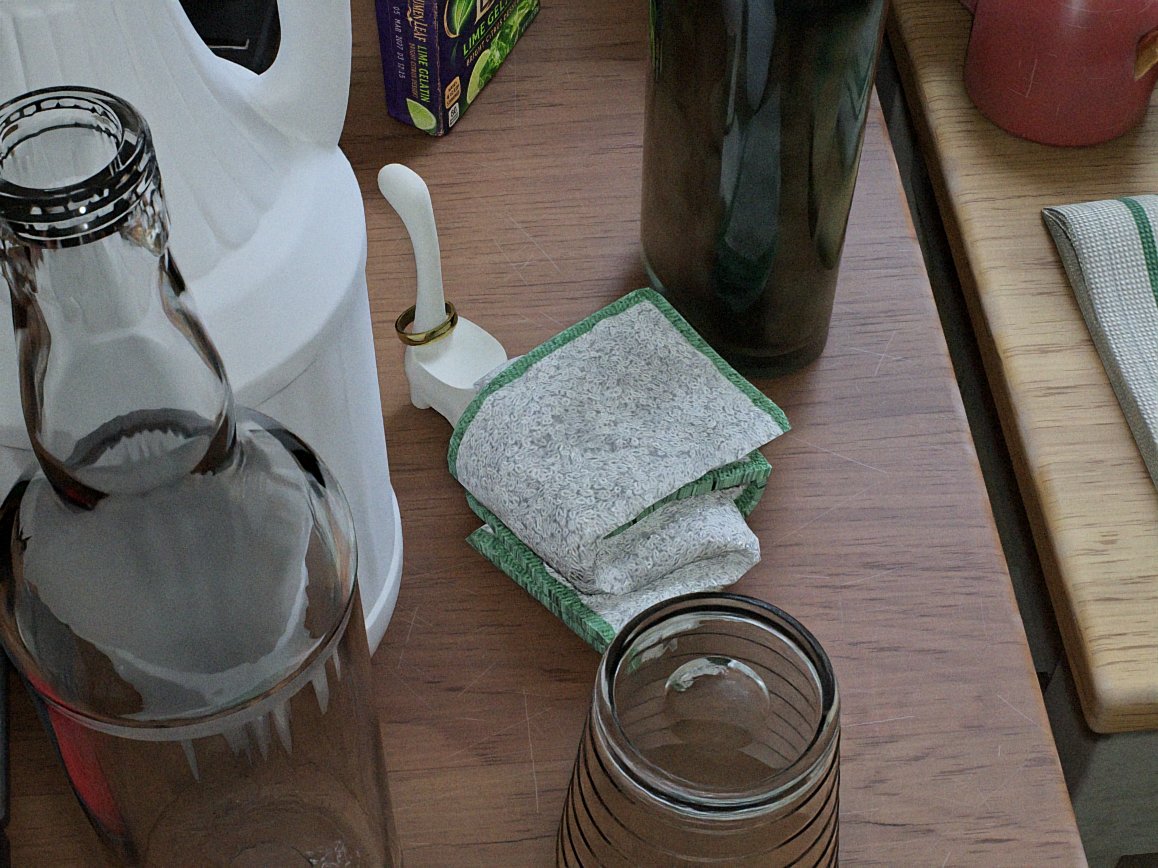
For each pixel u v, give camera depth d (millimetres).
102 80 384
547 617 579
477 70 718
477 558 592
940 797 541
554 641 573
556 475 559
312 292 428
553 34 754
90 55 378
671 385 588
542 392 579
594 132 718
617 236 683
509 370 586
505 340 650
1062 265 690
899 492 610
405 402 632
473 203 693
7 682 555
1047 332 669
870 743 552
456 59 698
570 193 696
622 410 576
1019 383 654
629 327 600
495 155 709
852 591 586
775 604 582
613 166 706
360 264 447
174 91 398
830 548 596
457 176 701
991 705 560
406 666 567
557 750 549
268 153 428
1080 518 617
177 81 399
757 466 581
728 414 582
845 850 530
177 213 405
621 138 716
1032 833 534
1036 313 674
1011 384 656
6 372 407
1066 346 665
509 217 688
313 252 429
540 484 560
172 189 403
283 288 422
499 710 558
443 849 529
